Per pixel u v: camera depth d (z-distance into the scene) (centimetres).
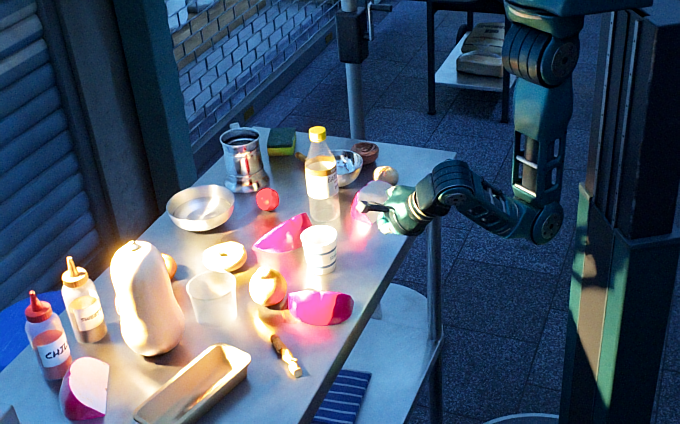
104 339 158.1
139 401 143.8
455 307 311.3
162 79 336.9
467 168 146.9
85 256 344.0
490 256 335.9
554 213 161.9
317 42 517.6
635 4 134.5
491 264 331.5
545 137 151.8
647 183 153.0
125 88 342.0
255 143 195.1
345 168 201.4
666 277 163.7
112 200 345.1
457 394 274.6
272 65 472.8
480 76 438.2
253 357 151.0
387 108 453.4
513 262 331.6
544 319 302.2
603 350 177.9
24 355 155.9
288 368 147.9
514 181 162.7
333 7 593.1
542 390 273.4
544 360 284.8
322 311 155.7
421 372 224.5
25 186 307.4
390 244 177.1
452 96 460.0
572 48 143.1
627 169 155.1
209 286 169.4
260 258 176.2
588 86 458.2
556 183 160.2
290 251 177.6
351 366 228.3
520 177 164.1
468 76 439.3
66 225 330.1
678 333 291.1
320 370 146.9
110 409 142.7
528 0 137.4
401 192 157.0
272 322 158.7
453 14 564.6
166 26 334.0
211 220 181.6
